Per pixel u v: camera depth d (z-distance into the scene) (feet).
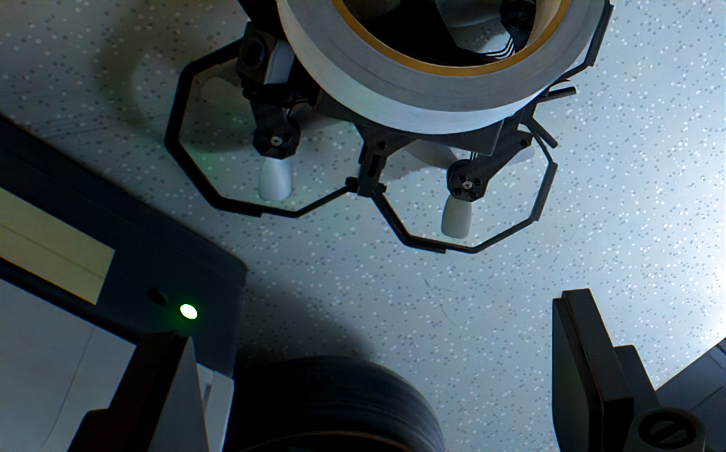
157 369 0.484
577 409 0.522
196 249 1.273
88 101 1.191
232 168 1.294
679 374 3.870
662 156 1.525
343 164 1.346
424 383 1.575
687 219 1.601
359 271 1.435
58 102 1.180
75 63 1.166
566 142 1.453
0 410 0.872
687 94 1.486
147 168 1.255
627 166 1.511
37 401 0.907
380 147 1.228
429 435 1.411
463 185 1.296
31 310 0.971
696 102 1.499
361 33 0.973
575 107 1.430
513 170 1.444
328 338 1.472
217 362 1.141
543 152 1.354
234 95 1.195
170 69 1.206
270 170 1.242
